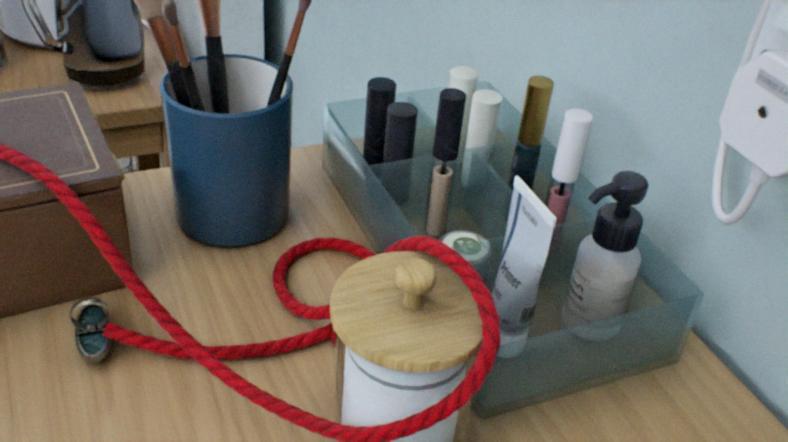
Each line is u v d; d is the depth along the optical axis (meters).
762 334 0.496
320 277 0.539
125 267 0.453
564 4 0.614
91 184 0.468
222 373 0.438
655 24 0.531
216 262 0.543
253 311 0.510
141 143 1.242
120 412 0.445
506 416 0.461
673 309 0.564
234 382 0.434
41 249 0.477
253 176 0.523
